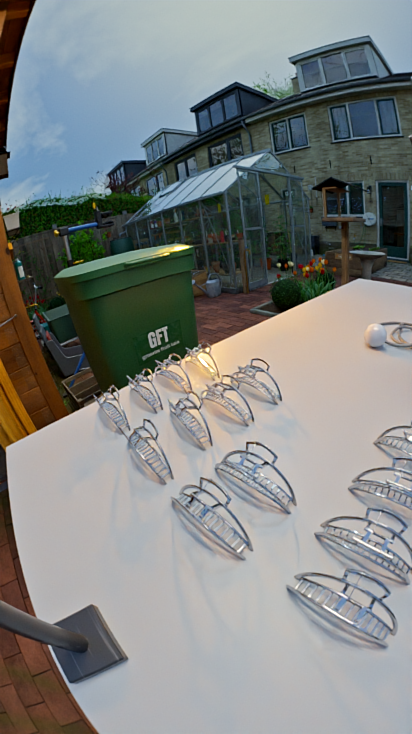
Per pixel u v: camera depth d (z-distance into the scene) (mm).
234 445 337
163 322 919
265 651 122
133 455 338
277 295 2801
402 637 100
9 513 921
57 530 231
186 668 113
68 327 2371
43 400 1188
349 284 1039
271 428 356
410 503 198
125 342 840
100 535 230
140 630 142
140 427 318
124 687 92
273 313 2841
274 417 375
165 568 198
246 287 3910
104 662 105
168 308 915
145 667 112
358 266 4250
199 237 4307
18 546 204
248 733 57
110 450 349
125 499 273
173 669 112
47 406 1211
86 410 445
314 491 256
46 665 353
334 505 235
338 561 181
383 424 322
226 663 116
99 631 130
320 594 149
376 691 66
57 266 4988
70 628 128
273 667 109
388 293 880
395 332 573
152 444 354
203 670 112
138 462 326
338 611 131
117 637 134
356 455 287
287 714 69
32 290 4749
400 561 162
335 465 281
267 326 695
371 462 272
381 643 94
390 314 683
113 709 71
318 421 353
